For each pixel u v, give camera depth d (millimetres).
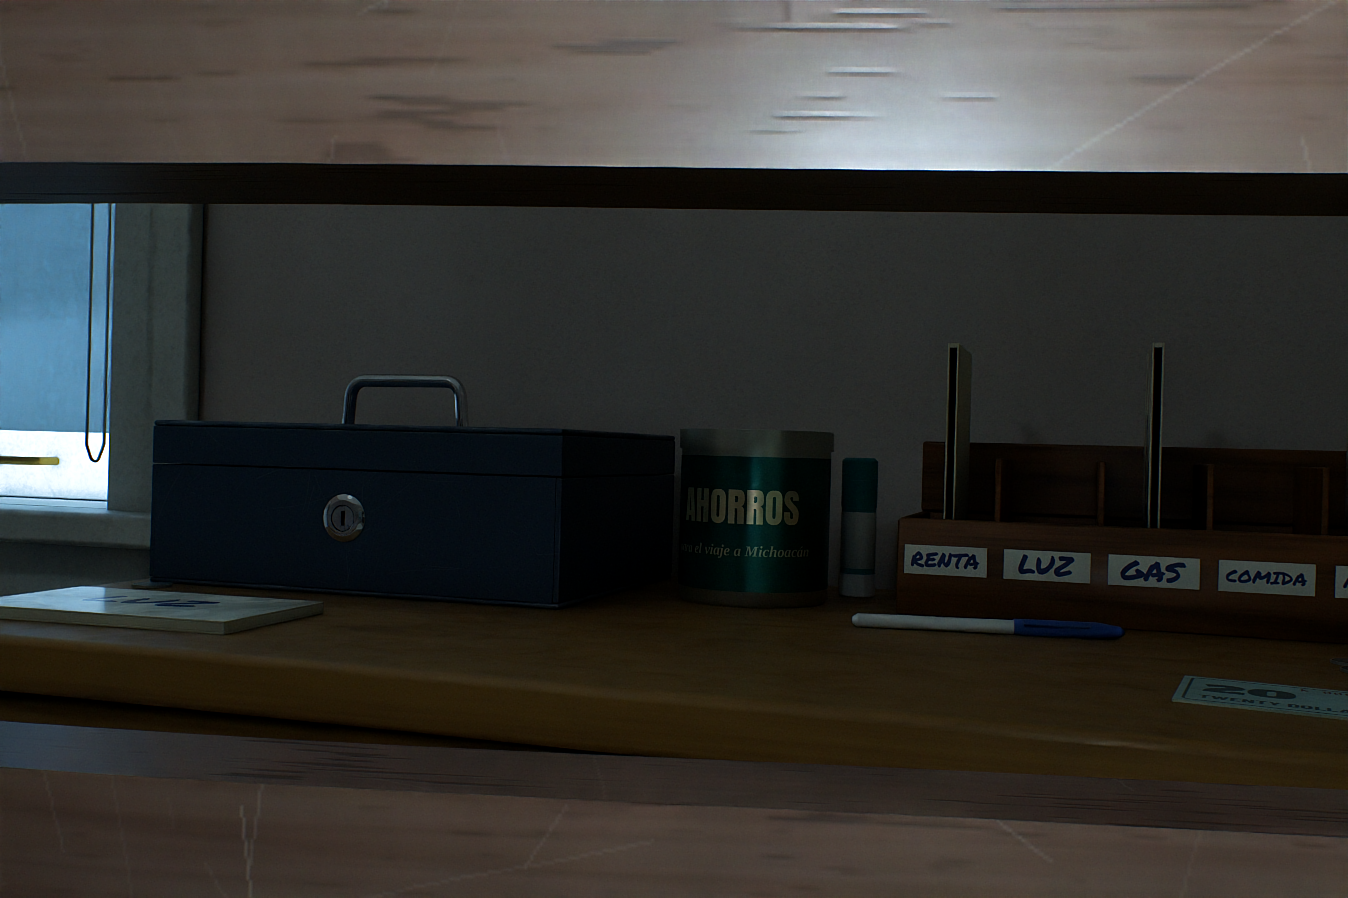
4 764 130
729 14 106
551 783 127
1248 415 894
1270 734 472
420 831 123
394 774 129
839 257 984
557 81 106
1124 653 661
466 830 122
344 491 818
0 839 129
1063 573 766
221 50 109
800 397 993
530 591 777
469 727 545
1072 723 481
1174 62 103
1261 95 103
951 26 104
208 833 125
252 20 109
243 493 842
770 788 128
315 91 108
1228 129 103
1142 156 103
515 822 122
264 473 837
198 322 1161
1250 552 735
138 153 110
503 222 1074
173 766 130
